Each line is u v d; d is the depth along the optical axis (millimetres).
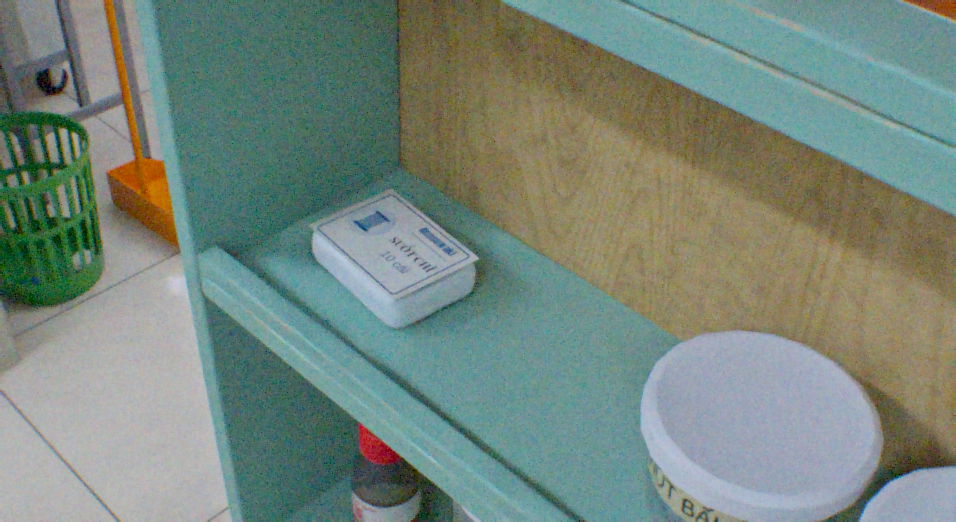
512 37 471
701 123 418
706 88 243
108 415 1852
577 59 450
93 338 1994
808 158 390
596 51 440
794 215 406
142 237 2227
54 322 2023
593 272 506
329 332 461
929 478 356
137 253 2187
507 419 443
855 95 217
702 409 378
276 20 465
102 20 2946
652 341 481
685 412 376
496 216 539
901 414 413
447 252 489
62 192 2336
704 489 354
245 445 598
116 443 1805
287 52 479
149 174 2353
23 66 2384
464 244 529
